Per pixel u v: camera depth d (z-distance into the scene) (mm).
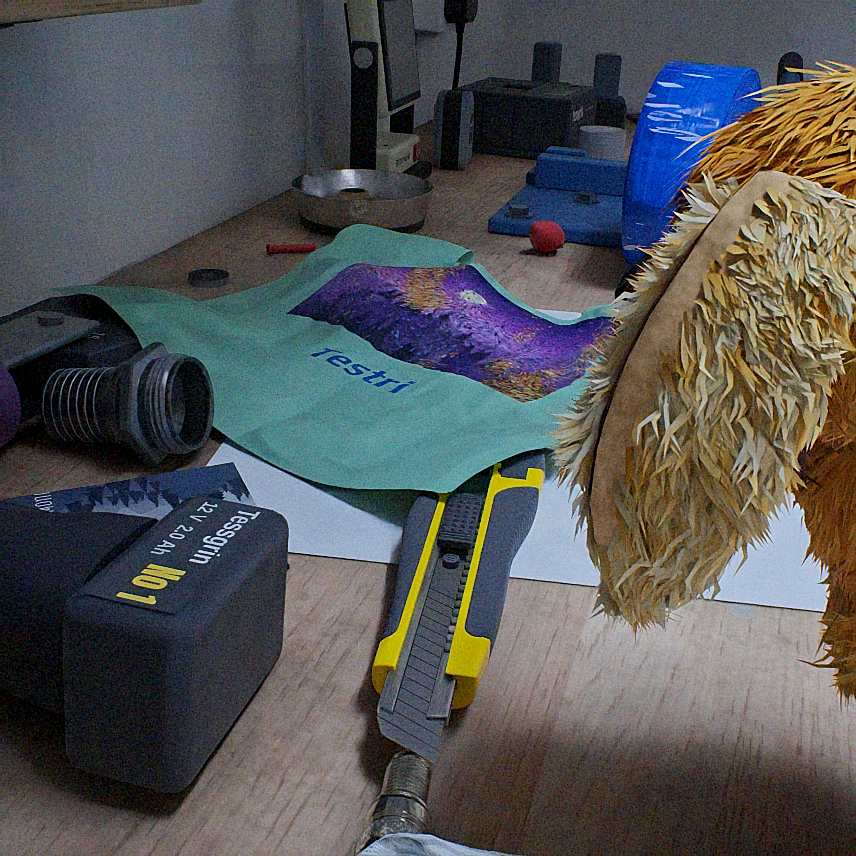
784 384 173
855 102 183
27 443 452
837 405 189
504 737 300
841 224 172
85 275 644
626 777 287
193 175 750
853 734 307
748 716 312
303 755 290
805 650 343
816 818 277
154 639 247
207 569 270
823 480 203
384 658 299
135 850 258
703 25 1378
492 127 1065
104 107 634
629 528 197
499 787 282
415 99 918
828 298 170
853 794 285
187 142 734
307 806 273
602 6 1405
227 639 272
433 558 352
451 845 228
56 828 263
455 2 1118
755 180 184
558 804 277
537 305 649
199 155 753
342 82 986
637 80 1430
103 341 484
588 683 323
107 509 403
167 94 699
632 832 270
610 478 200
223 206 801
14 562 275
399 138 922
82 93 612
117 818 267
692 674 329
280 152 882
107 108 638
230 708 284
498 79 1146
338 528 398
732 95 620
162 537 284
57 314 483
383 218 760
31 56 564
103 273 662
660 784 286
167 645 247
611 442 198
